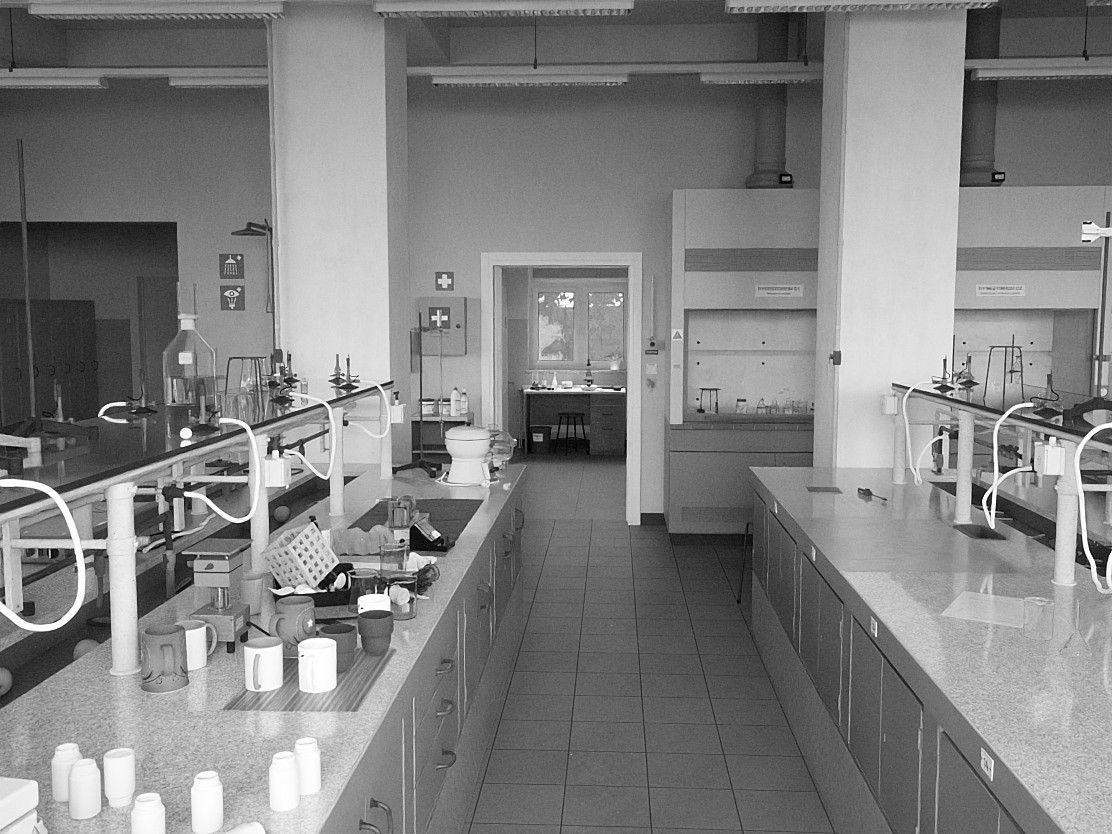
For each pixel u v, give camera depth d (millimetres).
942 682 2401
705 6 7663
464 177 8334
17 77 7048
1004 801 1983
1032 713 2222
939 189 5563
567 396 13082
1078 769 1954
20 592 2497
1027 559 3587
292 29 5654
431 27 7413
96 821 1751
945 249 5591
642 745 4217
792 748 4194
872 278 5624
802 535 4078
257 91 8352
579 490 10151
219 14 5377
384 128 5679
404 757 2518
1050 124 8072
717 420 7660
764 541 5288
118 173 8471
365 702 2271
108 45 8378
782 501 4656
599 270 13147
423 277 8426
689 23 8114
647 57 8175
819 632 3866
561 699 4711
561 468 11557
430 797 2914
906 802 2726
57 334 10833
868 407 5690
